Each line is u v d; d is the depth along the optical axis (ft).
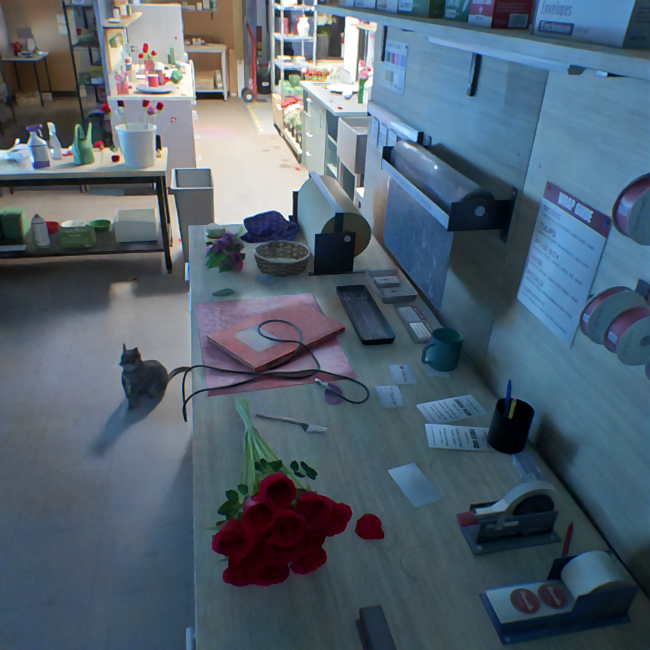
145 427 8.756
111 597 6.334
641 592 3.243
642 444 3.186
